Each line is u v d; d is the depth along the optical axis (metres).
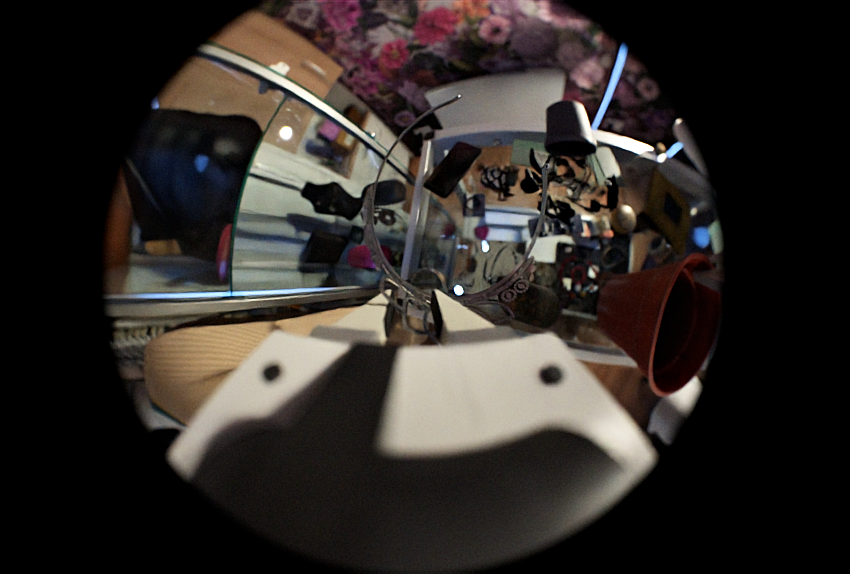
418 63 0.406
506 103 0.524
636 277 0.081
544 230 0.386
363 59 0.362
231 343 0.128
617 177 0.114
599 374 0.530
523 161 0.221
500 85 0.415
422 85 0.566
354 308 0.384
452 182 0.294
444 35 0.216
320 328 0.054
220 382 0.093
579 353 0.167
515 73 0.320
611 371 0.471
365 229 0.075
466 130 0.278
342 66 0.384
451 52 0.312
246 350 0.141
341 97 0.628
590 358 0.152
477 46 0.244
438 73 0.465
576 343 0.191
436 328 0.076
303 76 0.279
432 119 0.867
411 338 0.595
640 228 0.175
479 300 0.127
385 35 0.224
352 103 0.700
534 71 0.253
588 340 0.637
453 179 0.293
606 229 0.261
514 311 0.203
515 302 0.199
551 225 0.369
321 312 0.318
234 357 0.118
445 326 0.064
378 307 0.077
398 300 0.368
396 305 0.080
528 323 0.195
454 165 0.290
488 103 0.568
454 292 0.507
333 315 0.323
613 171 0.117
